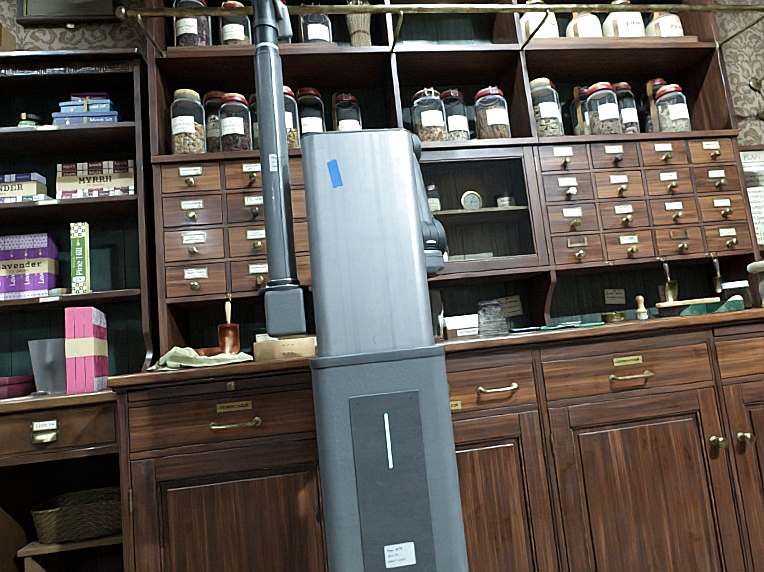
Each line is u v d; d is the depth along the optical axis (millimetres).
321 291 758
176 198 1451
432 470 727
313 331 837
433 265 972
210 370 1092
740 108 2031
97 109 1524
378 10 1380
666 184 1667
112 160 1660
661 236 1638
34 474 1427
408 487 718
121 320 1596
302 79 1696
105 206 1498
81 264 1447
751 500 1242
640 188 1652
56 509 1313
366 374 734
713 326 1279
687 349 1274
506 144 1596
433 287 1739
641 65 1831
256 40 862
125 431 1075
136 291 1431
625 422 1237
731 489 1242
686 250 1643
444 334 1548
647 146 1677
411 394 736
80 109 1520
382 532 705
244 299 1509
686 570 1201
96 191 1479
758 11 1556
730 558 1215
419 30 1865
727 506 1232
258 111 845
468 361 1196
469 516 1152
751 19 2103
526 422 1194
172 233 1436
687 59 1819
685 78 1911
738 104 2033
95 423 1201
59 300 1400
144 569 1046
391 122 1679
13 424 1177
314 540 1101
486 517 1156
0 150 1552
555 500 1175
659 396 1247
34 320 1562
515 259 1561
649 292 1843
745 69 2064
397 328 763
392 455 721
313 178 779
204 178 1469
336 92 1789
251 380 1124
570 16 1958
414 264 780
